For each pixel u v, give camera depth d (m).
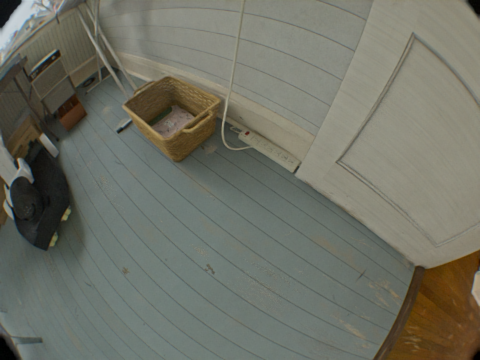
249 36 0.554
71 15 0.585
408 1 0.122
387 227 0.648
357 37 0.348
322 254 0.697
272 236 0.723
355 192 0.659
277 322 0.565
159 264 0.636
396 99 0.340
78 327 0.416
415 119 0.331
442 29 0.106
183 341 0.501
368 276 0.649
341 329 0.541
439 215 0.416
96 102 1.053
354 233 0.742
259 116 0.827
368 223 0.719
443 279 0.592
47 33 0.489
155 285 0.596
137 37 0.865
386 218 0.623
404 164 0.441
